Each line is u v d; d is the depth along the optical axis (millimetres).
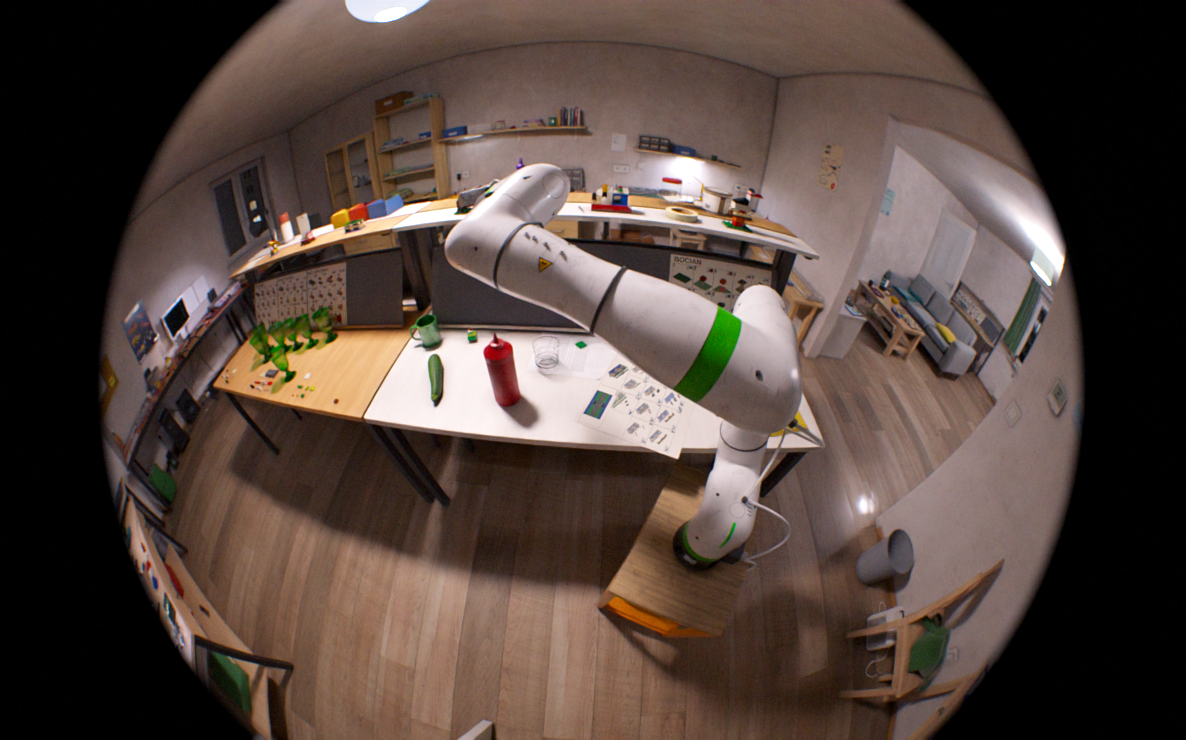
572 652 957
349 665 690
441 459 1577
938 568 639
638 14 1104
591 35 1653
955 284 2232
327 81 1119
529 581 1176
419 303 1240
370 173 2459
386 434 1022
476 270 395
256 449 1388
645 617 963
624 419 897
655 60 1956
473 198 537
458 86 2143
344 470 1440
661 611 638
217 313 1483
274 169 1990
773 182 2580
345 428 1646
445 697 722
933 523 794
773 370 324
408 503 1372
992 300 1916
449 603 1055
